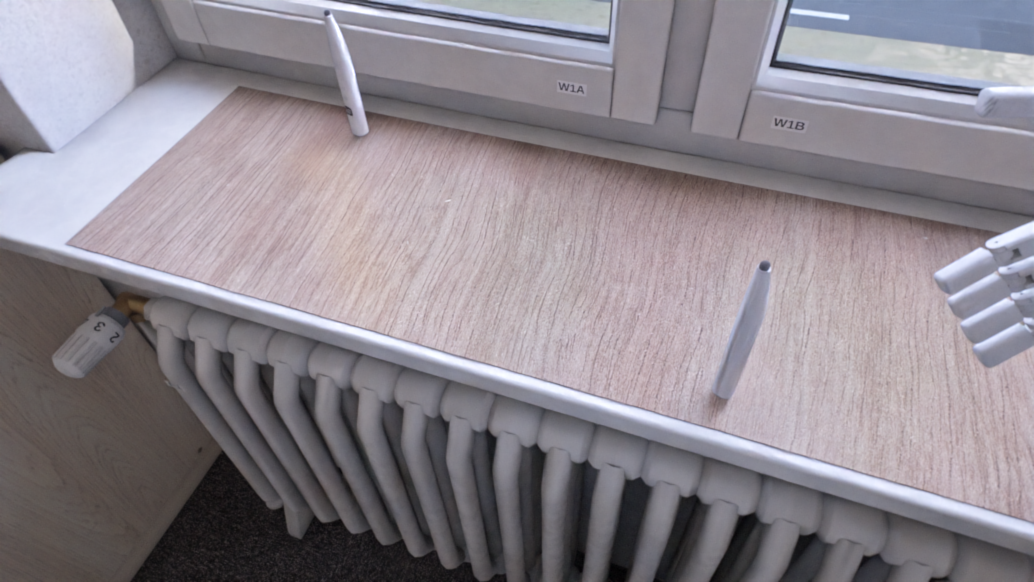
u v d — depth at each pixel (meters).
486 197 0.780
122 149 0.868
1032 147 0.657
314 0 0.860
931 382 0.597
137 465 1.260
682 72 0.748
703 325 0.647
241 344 0.842
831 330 0.638
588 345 0.637
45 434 1.057
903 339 0.628
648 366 0.619
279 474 1.098
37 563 1.103
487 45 0.790
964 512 0.523
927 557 0.646
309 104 0.918
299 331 0.685
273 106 0.918
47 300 1.004
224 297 0.696
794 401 0.590
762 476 0.709
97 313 0.875
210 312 0.867
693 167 0.804
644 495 1.000
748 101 0.724
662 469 0.710
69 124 0.884
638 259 0.707
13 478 1.023
